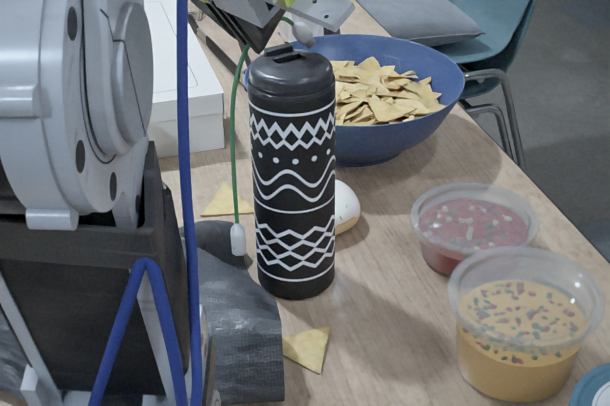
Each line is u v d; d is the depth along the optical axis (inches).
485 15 71.59
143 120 9.58
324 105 25.08
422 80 39.09
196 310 13.10
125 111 8.73
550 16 134.33
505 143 69.12
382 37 40.63
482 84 69.14
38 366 13.40
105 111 8.56
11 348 25.48
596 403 20.44
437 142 37.84
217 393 15.71
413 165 36.07
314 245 27.19
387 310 27.58
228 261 29.21
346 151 33.77
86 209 8.92
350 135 32.72
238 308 24.41
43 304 12.15
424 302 27.88
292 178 25.79
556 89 109.32
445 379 24.57
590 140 96.57
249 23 20.91
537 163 92.18
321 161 25.88
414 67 39.72
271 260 27.62
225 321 24.07
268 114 24.97
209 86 37.02
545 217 32.16
